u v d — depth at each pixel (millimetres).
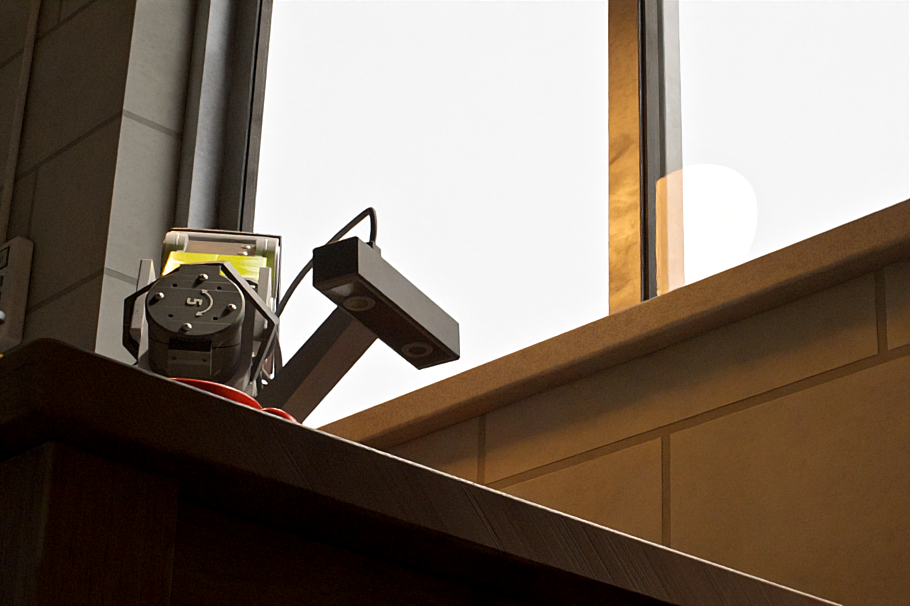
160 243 2330
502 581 891
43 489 736
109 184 2316
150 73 2393
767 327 1490
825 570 1379
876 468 1374
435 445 1734
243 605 807
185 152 2381
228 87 2432
